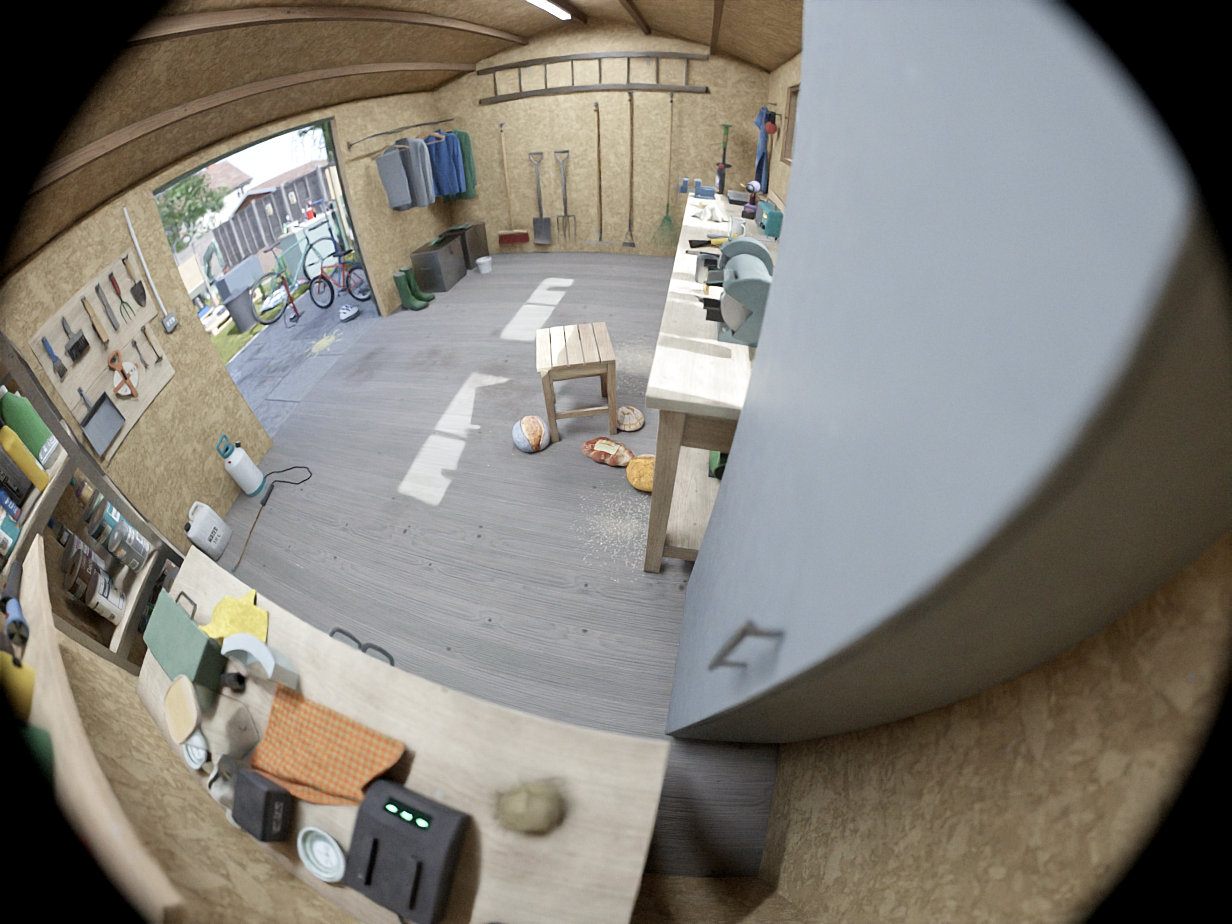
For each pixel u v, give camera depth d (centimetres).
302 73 84.3
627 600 149.0
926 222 14.0
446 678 126.9
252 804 24.8
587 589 152.0
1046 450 7.6
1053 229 5.5
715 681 57.1
